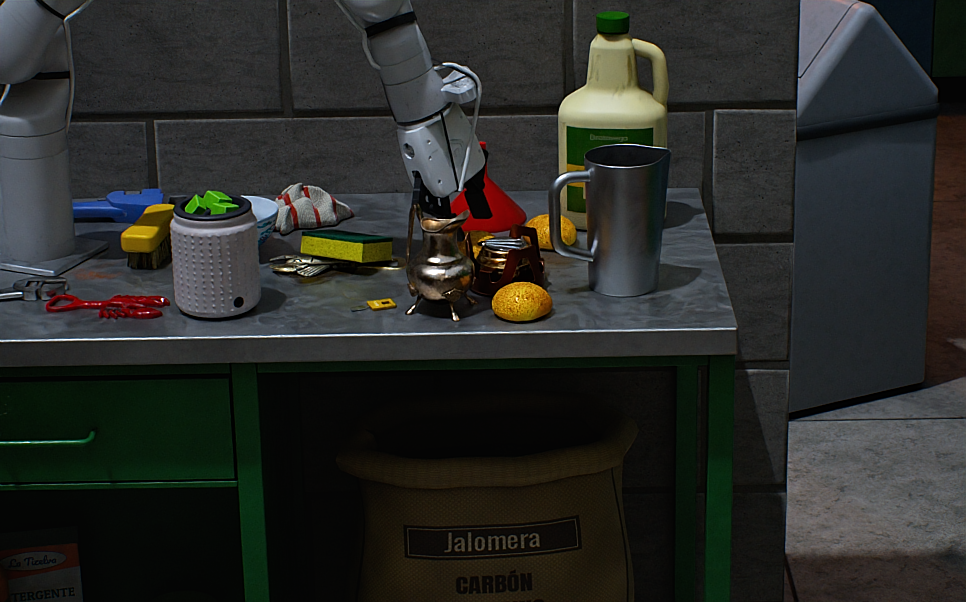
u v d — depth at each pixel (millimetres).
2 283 2895
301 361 2715
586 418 3119
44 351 2710
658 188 2780
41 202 2919
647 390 3325
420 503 2976
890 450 4448
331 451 3358
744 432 3347
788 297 3277
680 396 3292
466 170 2867
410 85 2813
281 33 3148
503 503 2979
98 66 3162
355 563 3087
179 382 2752
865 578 3944
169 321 2755
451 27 3143
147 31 3145
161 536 3397
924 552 4033
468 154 2863
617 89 3000
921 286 4647
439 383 3323
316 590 3435
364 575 3062
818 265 4509
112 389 2754
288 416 3288
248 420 2768
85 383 2752
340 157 3206
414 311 2772
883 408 4644
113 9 3135
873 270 4577
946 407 4643
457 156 2870
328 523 3398
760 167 3210
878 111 4463
